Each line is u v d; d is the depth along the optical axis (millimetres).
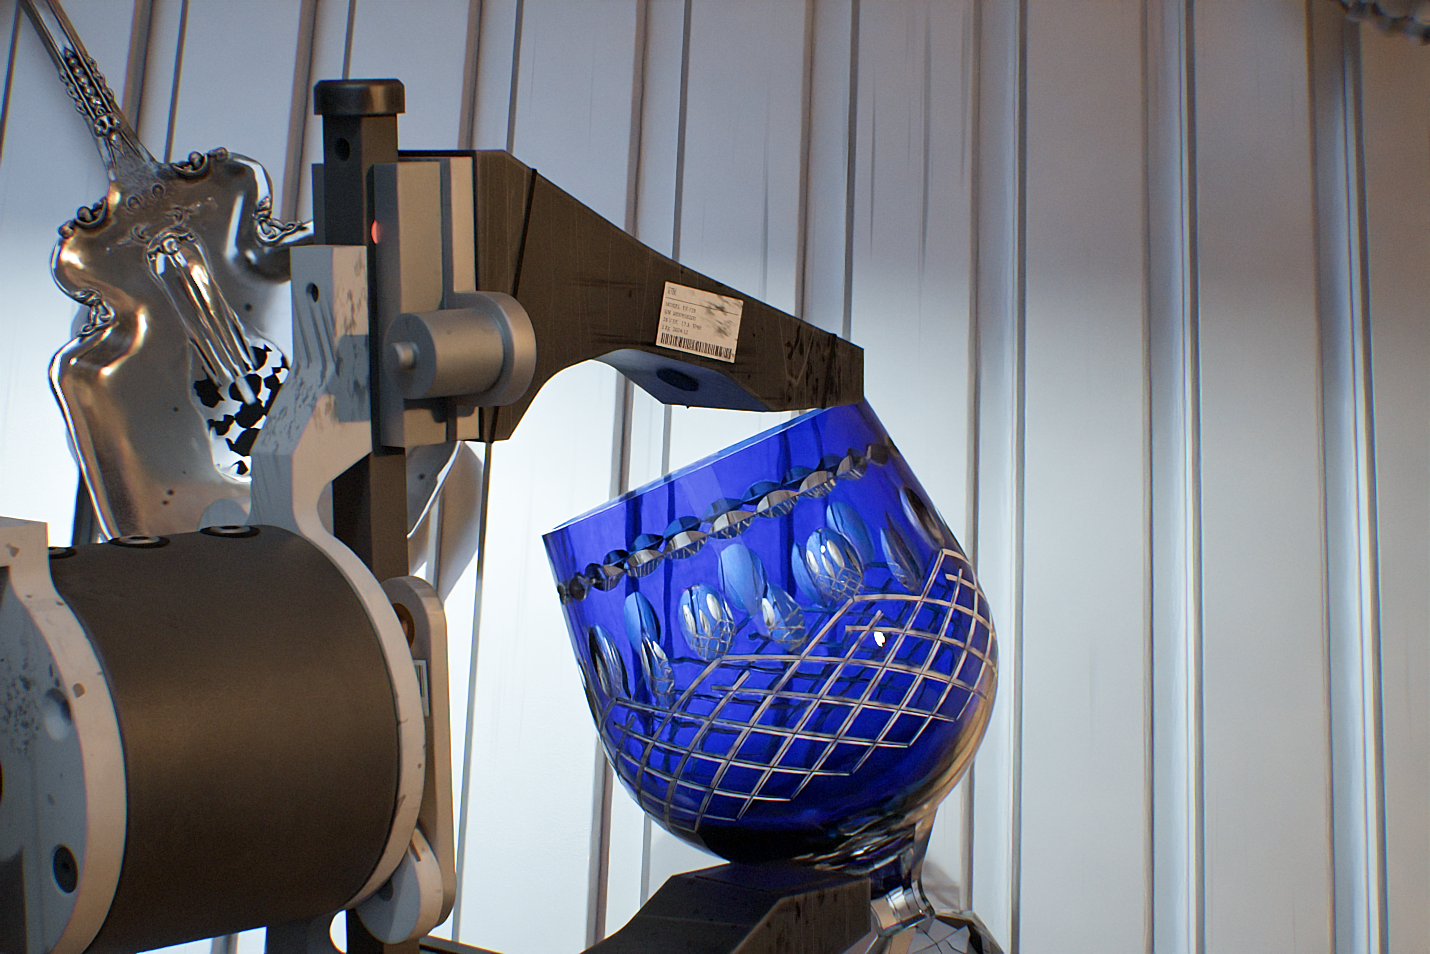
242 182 705
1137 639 686
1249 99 730
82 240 698
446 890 506
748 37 734
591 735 678
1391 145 727
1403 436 703
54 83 729
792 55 733
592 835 671
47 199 719
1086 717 680
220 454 697
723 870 588
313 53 746
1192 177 724
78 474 697
